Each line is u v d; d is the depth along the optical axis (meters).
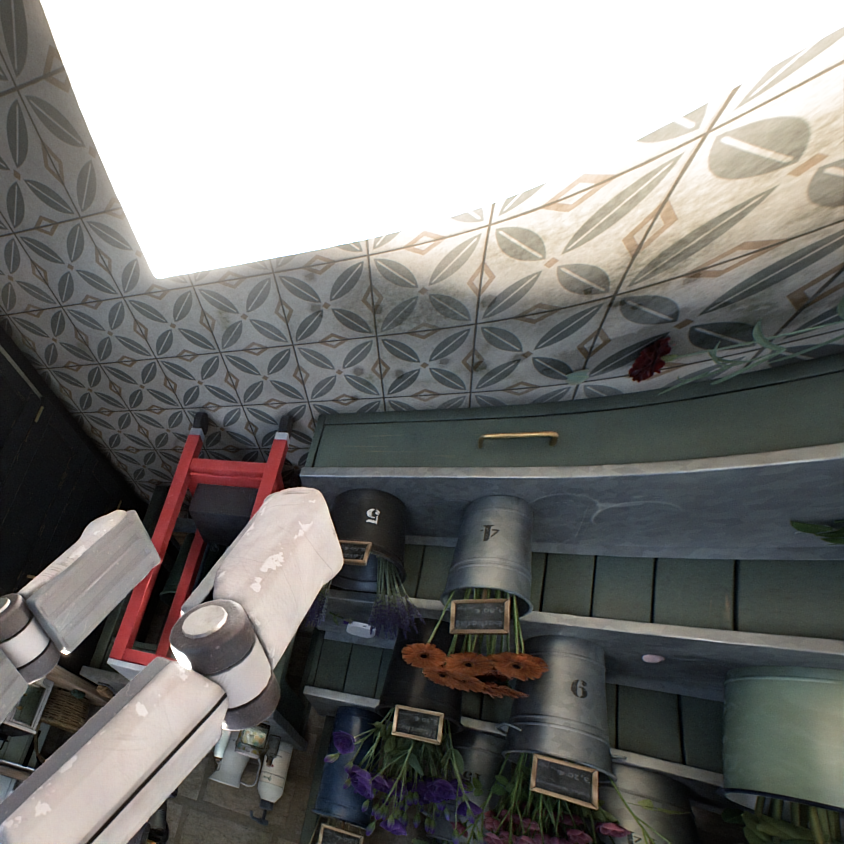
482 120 0.326
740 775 1.287
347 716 1.798
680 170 1.004
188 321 1.459
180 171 0.381
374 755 1.749
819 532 1.257
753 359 1.152
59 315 1.581
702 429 1.223
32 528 1.821
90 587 0.126
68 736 2.493
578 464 1.275
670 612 1.338
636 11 0.303
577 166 0.337
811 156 1.005
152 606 2.521
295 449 1.798
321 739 2.002
